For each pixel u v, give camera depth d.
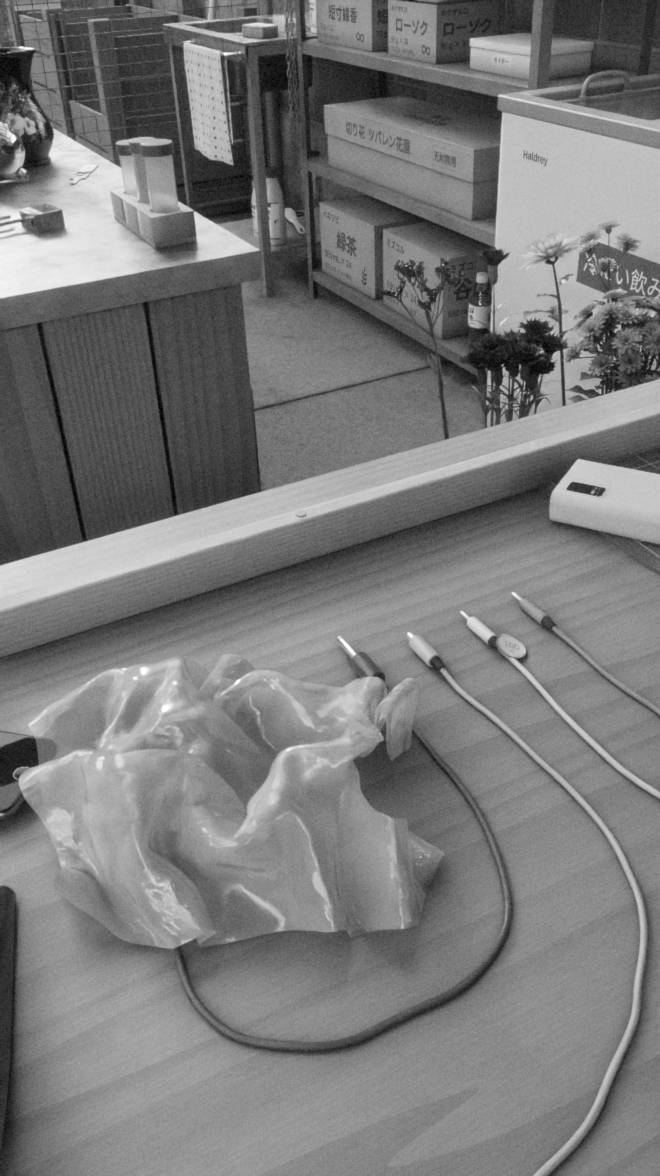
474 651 0.715
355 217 3.143
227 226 3.749
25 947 0.524
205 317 1.110
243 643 0.732
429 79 2.536
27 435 1.079
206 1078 0.463
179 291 1.076
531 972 0.502
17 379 1.044
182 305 1.090
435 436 2.600
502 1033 0.476
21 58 1.415
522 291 2.164
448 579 0.791
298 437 2.622
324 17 2.977
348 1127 0.442
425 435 2.607
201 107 3.378
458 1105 0.449
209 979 0.505
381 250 3.110
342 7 2.874
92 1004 0.496
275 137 4.092
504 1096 0.451
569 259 2.000
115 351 1.080
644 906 0.529
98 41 3.768
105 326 1.061
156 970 0.510
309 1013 0.488
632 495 0.824
